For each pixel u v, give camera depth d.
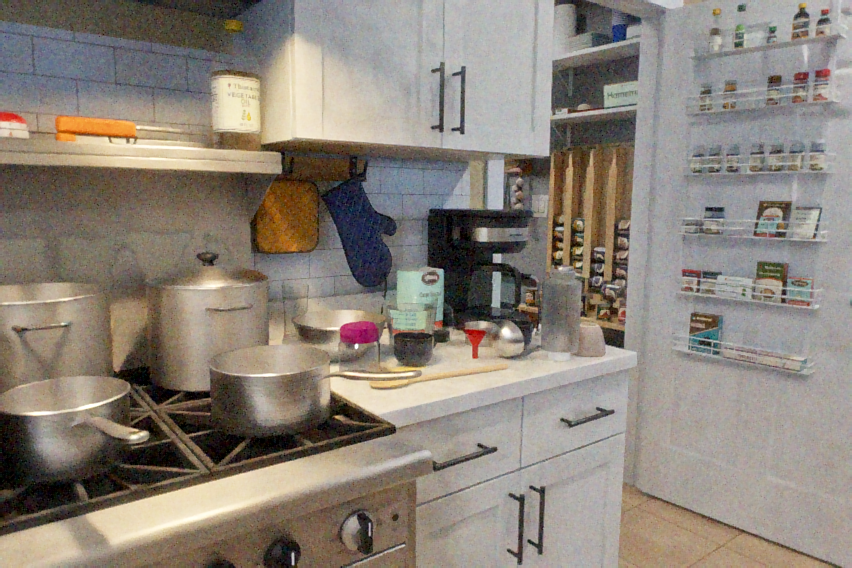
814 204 2.160
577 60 3.211
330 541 0.901
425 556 1.216
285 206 1.542
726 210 2.383
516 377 1.301
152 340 1.196
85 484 0.879
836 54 2.075
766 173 2.202
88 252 1.262
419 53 1.423
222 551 0.802
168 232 1.353
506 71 1.590
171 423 1.015
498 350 1.429
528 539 1.385
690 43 2.429
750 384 2.365
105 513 0.747
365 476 0.878
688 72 2.445
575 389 1.429
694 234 2.387
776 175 2.240
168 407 1.096
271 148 1.513
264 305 1.256
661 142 2.550
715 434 2.483
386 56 1.371
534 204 3.682
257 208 1.414
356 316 1.536
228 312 1.176
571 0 3.371
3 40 1.213
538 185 3.656
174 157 1.172
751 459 2.384
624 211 3.187
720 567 2.195
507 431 1.306
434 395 1.176
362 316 1.530
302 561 0.876
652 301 2.635
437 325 1.719
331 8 1.279
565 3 3.405
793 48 2.166
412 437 1.152
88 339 1.054
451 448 1.215
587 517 1.527
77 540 0.687
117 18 1.330
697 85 2.431
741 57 2.298
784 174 2.220
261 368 1.128
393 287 1.846
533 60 1.644
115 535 0.699
